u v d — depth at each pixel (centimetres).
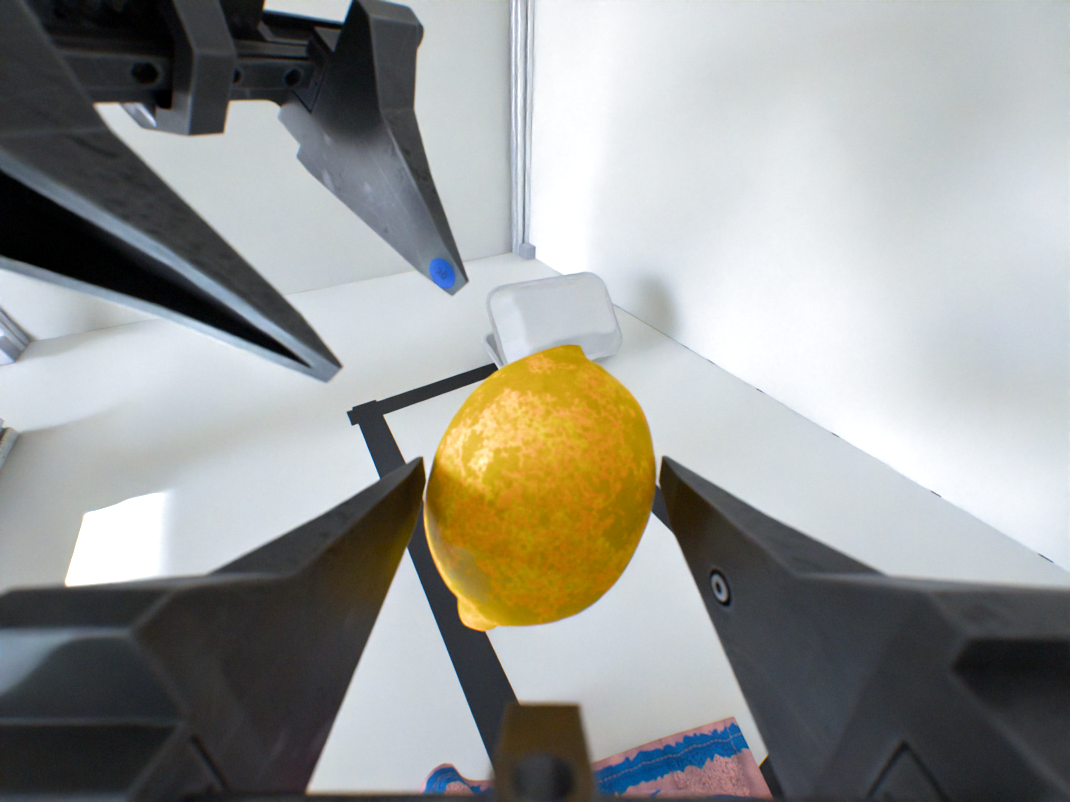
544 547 9.8
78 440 40.4
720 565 9.0
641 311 64.5
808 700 6.6
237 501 35.4
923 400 37.2
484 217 80.5
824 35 34.7
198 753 5.2
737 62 41.0
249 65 10.5
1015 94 27.5
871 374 40.1
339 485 37.1
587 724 24.0
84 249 8.7
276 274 65.6
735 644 8.6
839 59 34.4
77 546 31.6
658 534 34.2
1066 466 31.1
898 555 33.5
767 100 39.9
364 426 43.4
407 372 51.5
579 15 55.7
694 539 10.1
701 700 25.1
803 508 36.9
